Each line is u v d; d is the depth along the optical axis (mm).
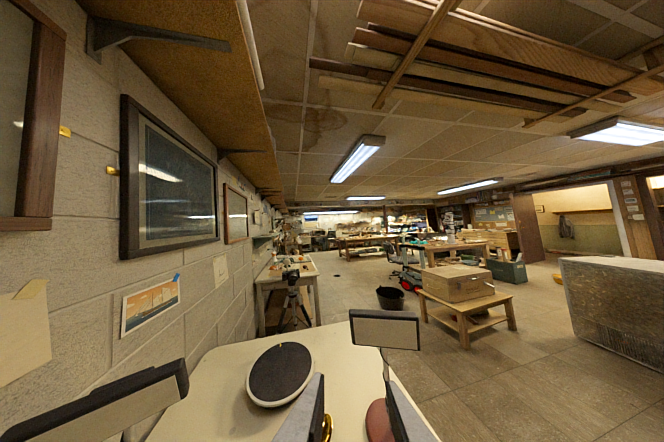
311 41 607
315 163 1805
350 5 514
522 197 3216
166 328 418
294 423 63
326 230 6253
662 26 619
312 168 1957
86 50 288
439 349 1146
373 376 439
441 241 2983
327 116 1034
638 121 1240
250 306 1159
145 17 302
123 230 322
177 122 520
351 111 997
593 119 1233
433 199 5476
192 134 598
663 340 878
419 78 670
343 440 312
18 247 203
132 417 200
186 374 235
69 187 254
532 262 3065
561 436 668
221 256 758
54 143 230
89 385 263
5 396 187
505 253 2262
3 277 191
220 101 507
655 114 1197
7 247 195
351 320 311
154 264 397
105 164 306
